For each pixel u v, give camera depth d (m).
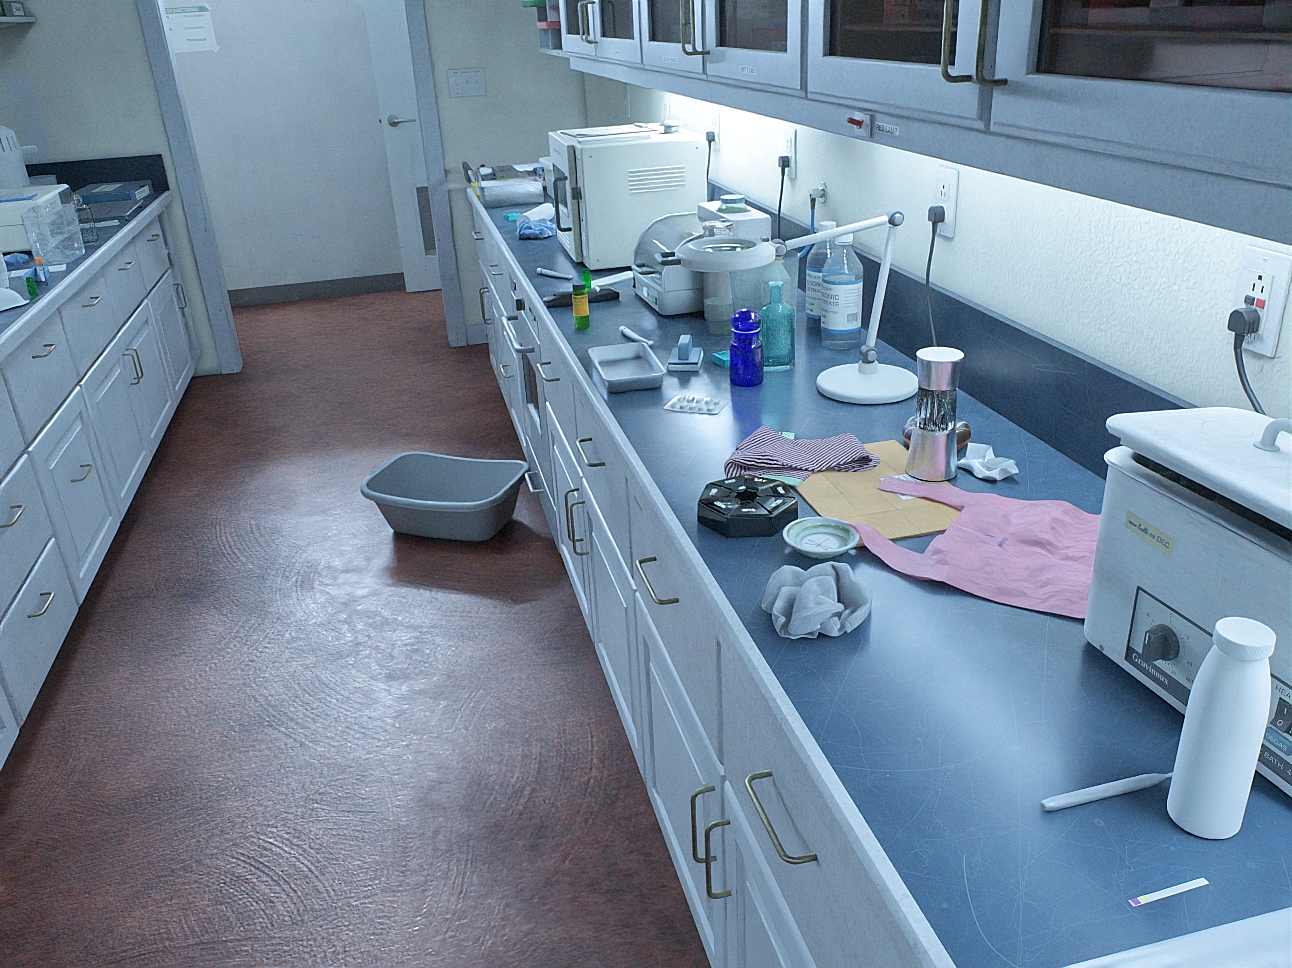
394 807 2.177
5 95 4.302
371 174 6.000
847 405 1.787
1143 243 1.352
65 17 4.243
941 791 0.919
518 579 3.021
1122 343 1.420
